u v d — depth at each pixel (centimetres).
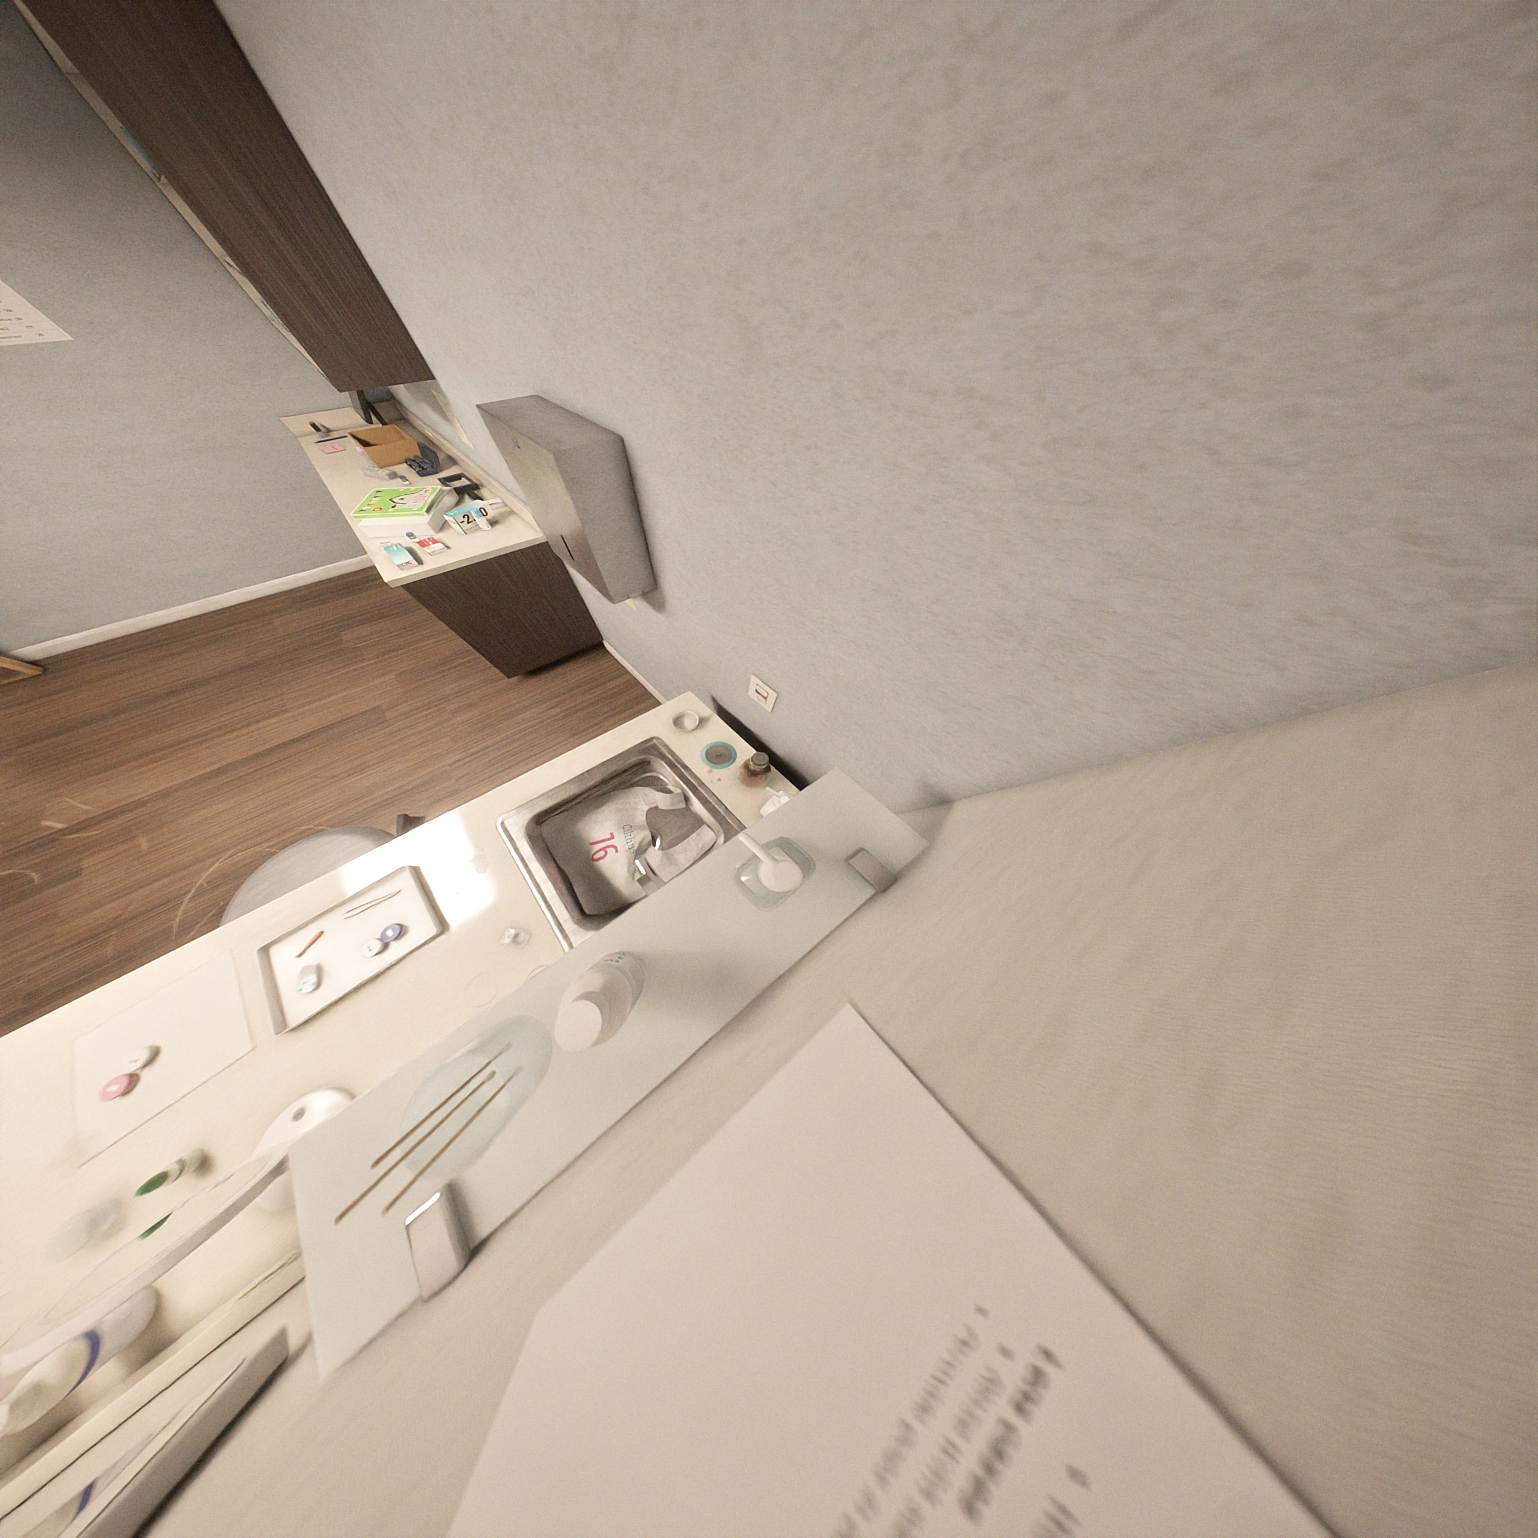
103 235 131.1
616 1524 9.4
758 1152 17.4
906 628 38.9
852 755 67.4
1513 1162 6.6
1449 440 13.8
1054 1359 7.6
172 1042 62.0
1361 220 12.6
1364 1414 5.6
